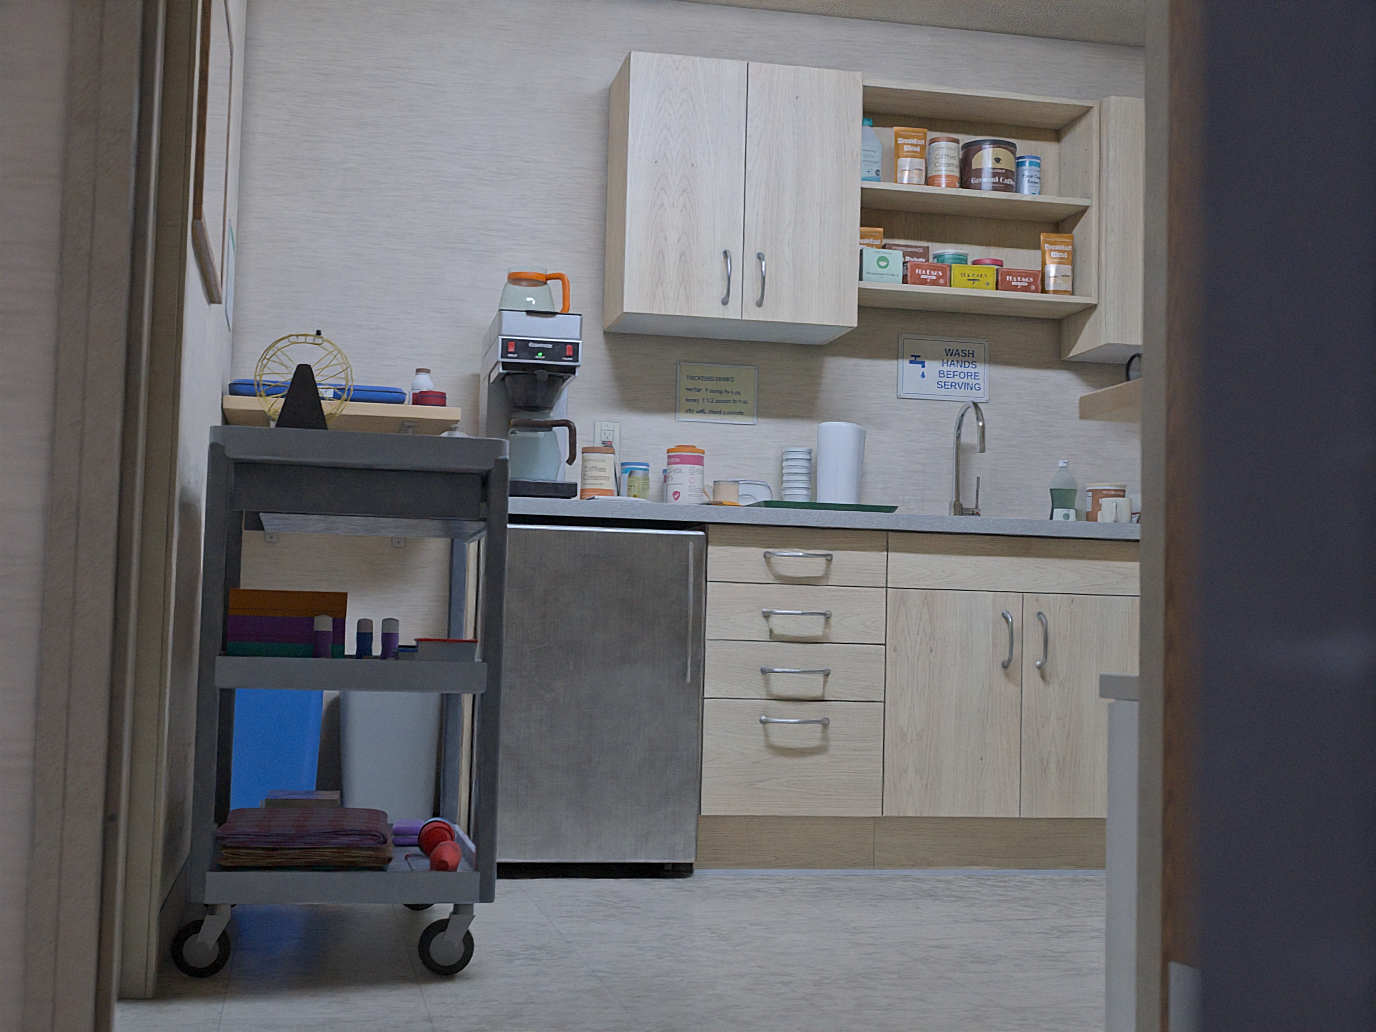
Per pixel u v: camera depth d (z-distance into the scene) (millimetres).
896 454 5242
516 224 5055
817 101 4918
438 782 4918
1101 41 5433
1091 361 5372
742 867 4553
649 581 4443
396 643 3554
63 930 1557
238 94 4673
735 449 5144
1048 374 5353
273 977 3018
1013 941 3605
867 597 4596
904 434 5250
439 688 3063
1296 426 246
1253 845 252
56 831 1561
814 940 3551
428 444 3084
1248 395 258
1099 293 5112
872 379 5241
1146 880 1891
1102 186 5122
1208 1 274
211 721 2983
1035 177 5259
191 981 2965
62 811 1563
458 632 3855
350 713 4459
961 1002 2962
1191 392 1736
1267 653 251
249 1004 2793
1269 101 256
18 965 1559
